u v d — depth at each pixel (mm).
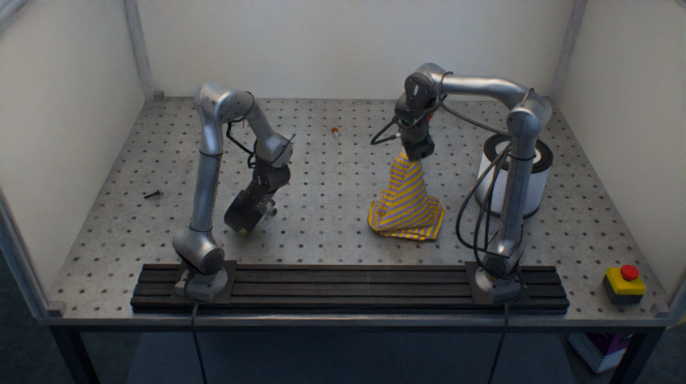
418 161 1488
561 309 1359
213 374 1911
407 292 1357
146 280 1367
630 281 1383
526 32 1976
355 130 1963
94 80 1634
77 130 1529
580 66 1928
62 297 1372
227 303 1313
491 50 2015
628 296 1383
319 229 1577
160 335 2026
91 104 1615
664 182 1433
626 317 1366
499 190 1580
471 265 1422
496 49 2013
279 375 1914
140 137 1899
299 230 1572
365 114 2045
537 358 1990
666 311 1350
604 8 1761
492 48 2011
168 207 1632
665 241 1426
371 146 1891
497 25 1959
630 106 1601
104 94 1706
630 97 1601
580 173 1804
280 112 2041
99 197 1659
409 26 1956
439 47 2005
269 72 2053
